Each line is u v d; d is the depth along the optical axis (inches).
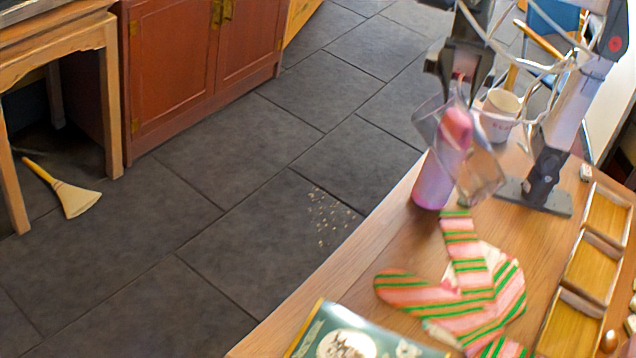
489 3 29.31
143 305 60.32
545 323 25.74
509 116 39.32
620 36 25.59
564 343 24.91
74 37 59.39
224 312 60.15
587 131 56.32
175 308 60.27
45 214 70.71
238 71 89.09
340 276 30.52
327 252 67.97
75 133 84.39
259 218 72.49
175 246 67.90
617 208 34.11
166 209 72.97
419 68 105.42
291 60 104.79
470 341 25.53
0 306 58.02
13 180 62.01
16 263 63.47
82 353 54.29
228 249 67.96
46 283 61.57
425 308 28.23
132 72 70.27
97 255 65.82
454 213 34.50
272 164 81.27
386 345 24.89
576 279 28.90
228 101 92.62
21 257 64.33
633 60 46.22
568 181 37.23
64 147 81.63
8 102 77.20
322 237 70.05
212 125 87.94
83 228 69.20
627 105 45.12
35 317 57.44
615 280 27.58
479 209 34.99
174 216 72.04
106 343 55.67
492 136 40.83
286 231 70.77
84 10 58.54
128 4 64.27
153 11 67.90
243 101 93.51
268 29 90.17
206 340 56.91
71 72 79.95
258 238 69.64
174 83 78.12
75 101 82.82
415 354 24.48
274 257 67.16
